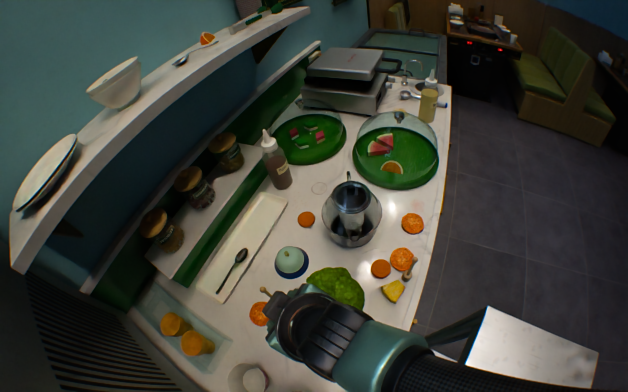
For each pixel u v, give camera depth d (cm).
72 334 22.4
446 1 234.9
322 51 120.1
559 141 162.6
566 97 143.5
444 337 56.3
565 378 20.9
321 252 57.3
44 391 9.3
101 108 40.4
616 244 85.1
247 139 85.4
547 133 172.8
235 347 45.3
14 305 15.0
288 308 20.8
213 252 62.5
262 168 74.2
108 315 39.9
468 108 217.0
